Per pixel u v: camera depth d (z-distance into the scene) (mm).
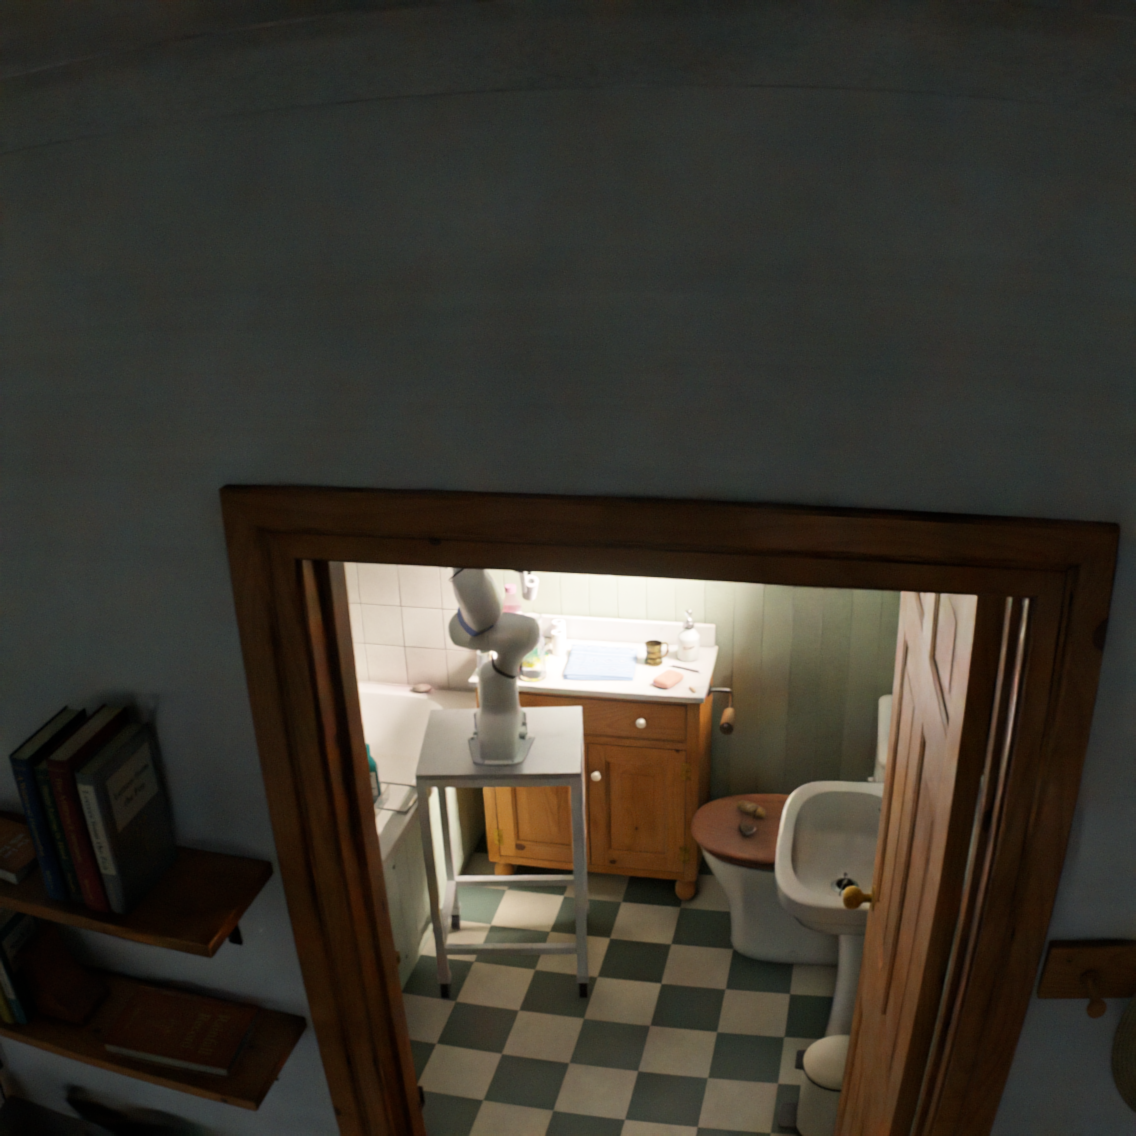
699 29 1063
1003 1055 1427
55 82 1194
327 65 1157
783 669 3954
